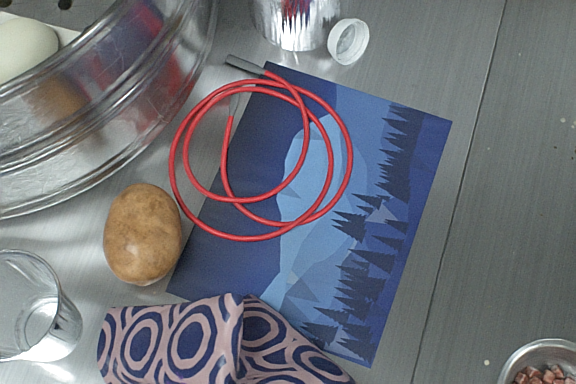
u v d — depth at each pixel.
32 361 0.722
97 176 0.763
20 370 0.719
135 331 0.676
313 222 0.767
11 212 0.752
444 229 0.764
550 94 0.815
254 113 0.810
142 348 0.656
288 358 0.645
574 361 0.691
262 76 0.825
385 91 0.818
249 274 0.748
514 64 0.828
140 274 0.697
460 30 0.844
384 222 0.766
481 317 0.732
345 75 0.826
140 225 0.703
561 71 0.825
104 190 0.782
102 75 0.634
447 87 0.819
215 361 0.582
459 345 0.723
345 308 0.736
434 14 0.852
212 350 0.587
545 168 0.785
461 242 0.759
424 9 0.854
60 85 0.603
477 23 0.847
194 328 0.611
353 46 0.833
